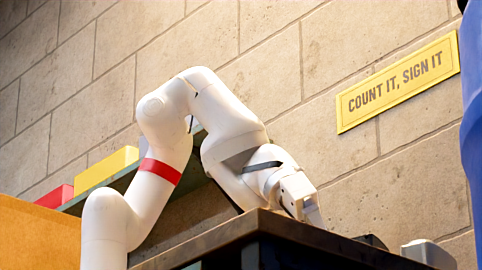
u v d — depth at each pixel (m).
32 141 3.434
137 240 2.158
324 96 2.464
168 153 2.206
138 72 3.082
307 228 1.539
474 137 1.448
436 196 2.131
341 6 2.511
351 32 2.459
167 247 2.738
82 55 3.354
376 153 2.289
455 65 2.189
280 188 2.003
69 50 3.427
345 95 2.408
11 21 3.814
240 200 2.053
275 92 2.599
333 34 2.503
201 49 2.882
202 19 2.920
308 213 1.935
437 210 2.118
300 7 2.623
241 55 2.743
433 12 2.284
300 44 2.582
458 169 2.109
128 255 2.855
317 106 2.472
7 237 2.437
